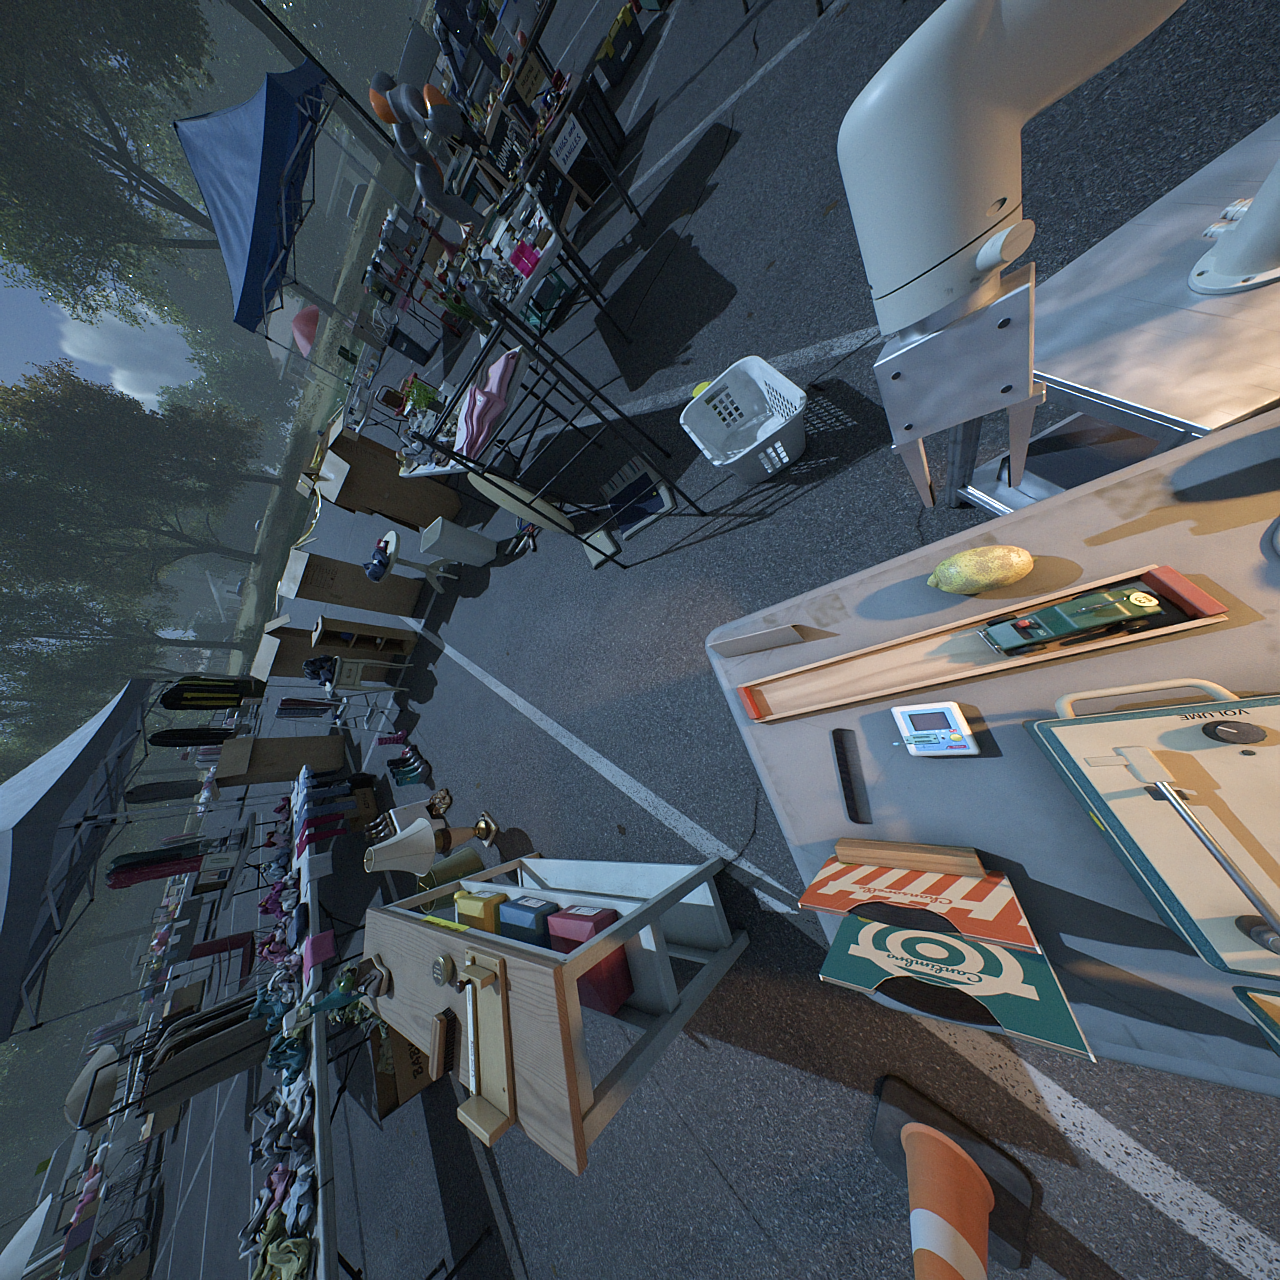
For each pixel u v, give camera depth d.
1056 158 1.117
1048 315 0.555
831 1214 0.957
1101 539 0.416
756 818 1.288
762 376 1.424
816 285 1.588
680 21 2.969
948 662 0.475
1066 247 1.057
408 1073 2.065
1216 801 0.287
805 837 0.547
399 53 24.850
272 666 3.678
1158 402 0.466
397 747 3.720
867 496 1.270
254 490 41.950
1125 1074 0.727
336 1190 2.660
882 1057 0.956
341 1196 2.597
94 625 21.023
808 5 1.999
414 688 3.755
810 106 1.832
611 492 2.224
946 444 1.149
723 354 1.868
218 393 38.667
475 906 1.371
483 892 1.487
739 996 1.206
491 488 2.105
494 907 1.365
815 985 1.080
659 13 3.274
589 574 2.219
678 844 1.462
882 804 0.495
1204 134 0.924
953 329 0.249
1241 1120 0.645
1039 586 0.440
